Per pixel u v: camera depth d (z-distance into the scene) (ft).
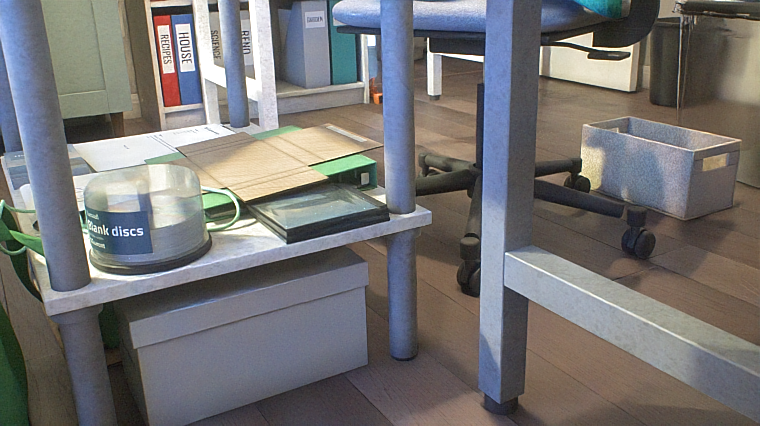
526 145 2.534
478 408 2.938
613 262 4.257
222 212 3.076
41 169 2.285
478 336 3.487
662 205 4.975
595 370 3.176
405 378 3.163
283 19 8.930
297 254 2.796
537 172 4.924
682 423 2.805
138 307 2.755
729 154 4.883
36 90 2.209
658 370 3.160
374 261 4.382
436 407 2.953
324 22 8.576
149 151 4.106
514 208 2.589
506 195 2.553
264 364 2.999
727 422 2.802
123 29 8.356
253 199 3.029
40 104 2.226
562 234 4.700
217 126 4.656
